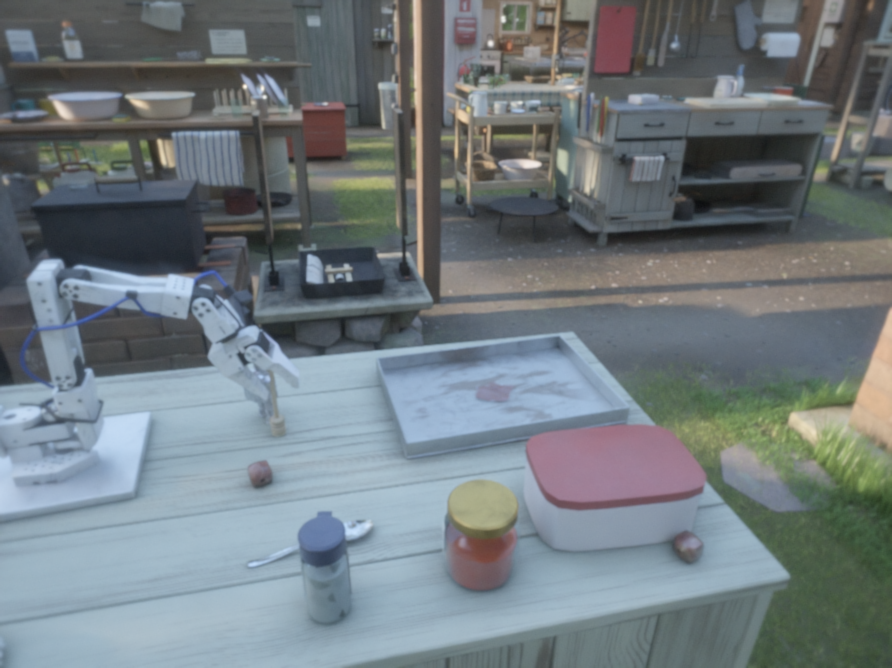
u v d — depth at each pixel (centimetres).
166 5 351.5
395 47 517.9
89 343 219.2
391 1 787.3
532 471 69.0
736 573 64.7
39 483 73.8
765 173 410.4
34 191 359.8
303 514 71.7
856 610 154.5
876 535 177.4
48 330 68.0
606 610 60.5
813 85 1000.1
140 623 58.6
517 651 60.0
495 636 58.0
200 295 72.4
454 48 805.8
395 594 61.9
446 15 791.3
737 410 231.1
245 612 59.8
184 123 341.3
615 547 67.4
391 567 64.9
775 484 195.6
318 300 240.6
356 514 71.8
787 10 407.2
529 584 63.2
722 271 365.6
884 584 161.8
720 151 444.2
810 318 308.5
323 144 629.2
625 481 66.2
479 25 799.9
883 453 191.2
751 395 242.3
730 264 376.3
